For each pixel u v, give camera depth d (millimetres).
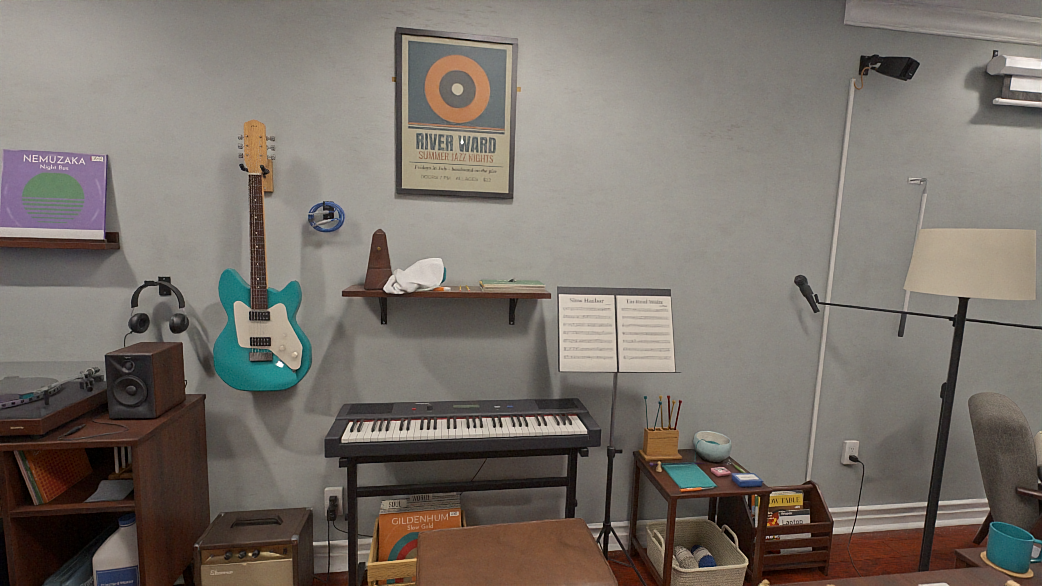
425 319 1904
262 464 1877
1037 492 1742
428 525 1838
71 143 1642
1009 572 1261
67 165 1635
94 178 1646
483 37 1787
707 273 2067
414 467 1974
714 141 1997
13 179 1608
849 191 2123
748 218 2064
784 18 1976
